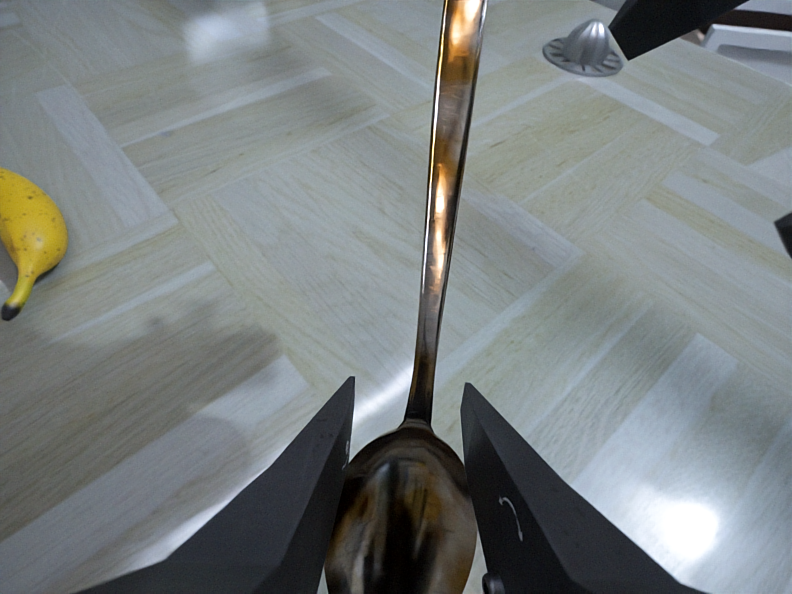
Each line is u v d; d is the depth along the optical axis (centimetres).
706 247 30.9
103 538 18.1
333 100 39.1
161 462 20.0
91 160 32.1
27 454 19.8
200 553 6.2
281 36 45.7
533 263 28.9
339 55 44.1
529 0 56.1
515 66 45.2
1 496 18.8
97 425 20.8
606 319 26.5
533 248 29.7
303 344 24.1
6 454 19.8
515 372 24.0
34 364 22.4
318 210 30.5
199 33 44.9
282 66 42.0
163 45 43.0
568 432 22.1
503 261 28.8
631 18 9.2
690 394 23.9
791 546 19.6
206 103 37.5
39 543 17.9
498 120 38.9
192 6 48.6
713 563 19.0
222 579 5.4
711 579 18.7
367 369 23.5
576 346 25.2
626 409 23.1
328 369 23.3
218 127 35.5
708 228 32.1
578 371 24.3
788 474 21.6
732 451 22.1
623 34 9.4
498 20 51.7
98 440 20.4
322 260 27.8
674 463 21.5
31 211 24.6
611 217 32.1
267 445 20.8
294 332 24.6
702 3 9.1
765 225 32.7
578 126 39.1
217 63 41.6
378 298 26.3
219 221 29.3
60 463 19.7
